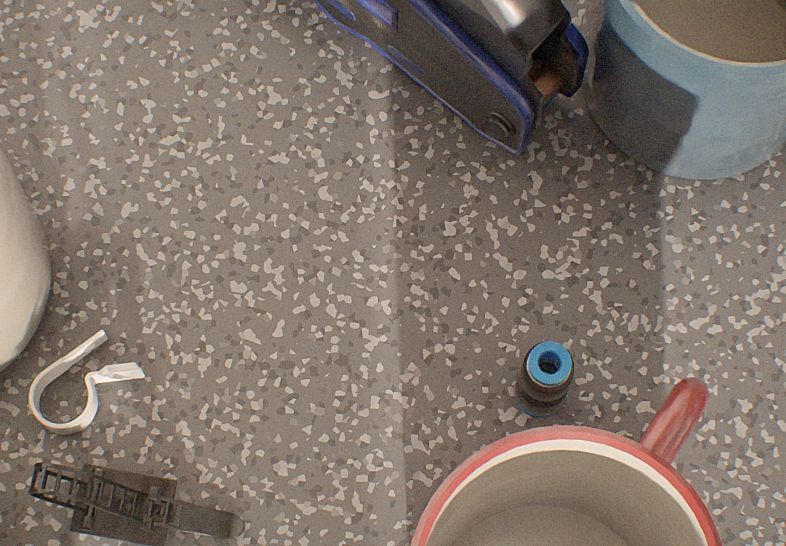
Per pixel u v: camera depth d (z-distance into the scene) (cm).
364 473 53.9
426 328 55.1
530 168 56.4
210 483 53.9
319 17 57.9
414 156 56.6
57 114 57.1
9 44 57.8
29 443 54.3
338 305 55.3
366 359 54.8
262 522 53.5
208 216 56.1
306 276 55.6
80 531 53.2
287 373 54.8
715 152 53.4
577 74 53.7
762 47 56.8
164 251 55.8
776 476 53.7
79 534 53.5
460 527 51.1
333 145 56.7
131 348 55.0
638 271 55.5
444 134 56.8
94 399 53.9
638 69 50.2
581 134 56.7
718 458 53.9
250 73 57.4
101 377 54.1
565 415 54.3
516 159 56.5
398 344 55.0
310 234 55.9
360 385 54.6
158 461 54.1
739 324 55.0
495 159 56.5
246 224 56.1
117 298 55.5
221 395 54.6
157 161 56.7
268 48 57.6
